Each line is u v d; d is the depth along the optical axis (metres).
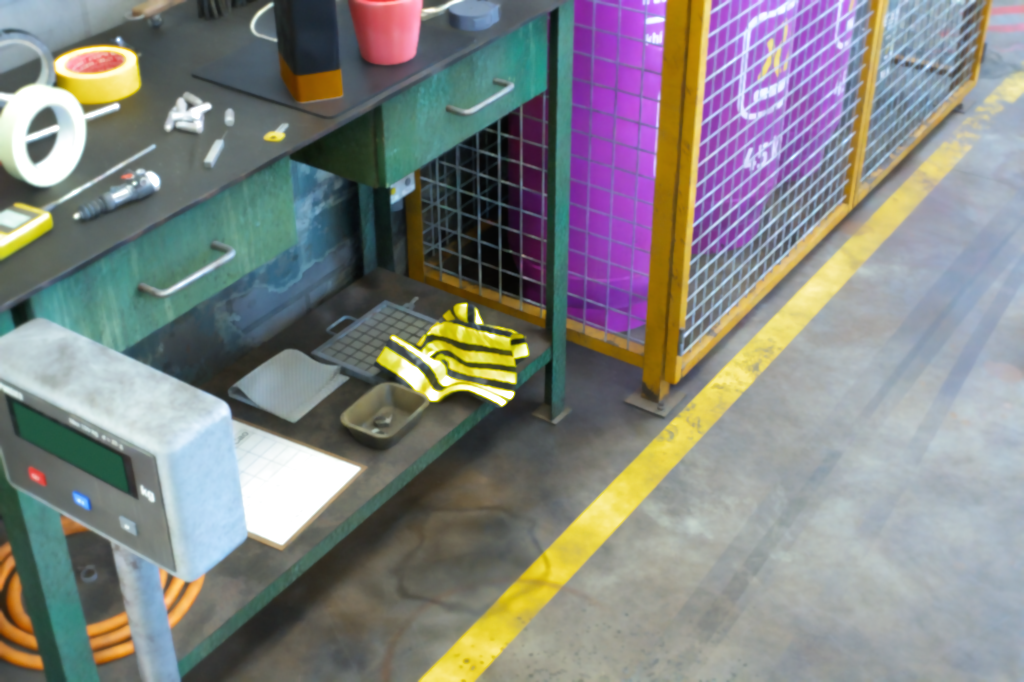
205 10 2.093
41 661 1.764
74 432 1.208
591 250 2.789
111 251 1.550
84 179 1.679
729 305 2.824
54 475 1.269
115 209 1.617
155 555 1.230
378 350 2.547
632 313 2.928
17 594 2.023
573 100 2.619
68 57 1.896
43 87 1.624
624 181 2.706
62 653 1.725
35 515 1.611
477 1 2.106
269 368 2.471
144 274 1.636
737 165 3.059
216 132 1.786
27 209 1.567
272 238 1.810
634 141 2.662
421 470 2.327
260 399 2.427
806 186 3.479
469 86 2.077
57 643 1.712
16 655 1.922
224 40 2.040
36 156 1.730
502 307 2.850
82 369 1.230
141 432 1.159
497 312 2.671
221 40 2.040
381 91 1.884
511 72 2.162
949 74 3.859
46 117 1.823
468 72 2.063
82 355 1.248
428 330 2.567
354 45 2.013
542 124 2.682
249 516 2.180
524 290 3.018
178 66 1.961
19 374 1.230
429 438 2.349
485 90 2.117
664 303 2.594
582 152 2.673
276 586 2.078
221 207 1.710
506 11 2.136
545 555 2.374
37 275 1.496
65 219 1.598
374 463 2.294
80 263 1.518
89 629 1.963
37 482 1.295
